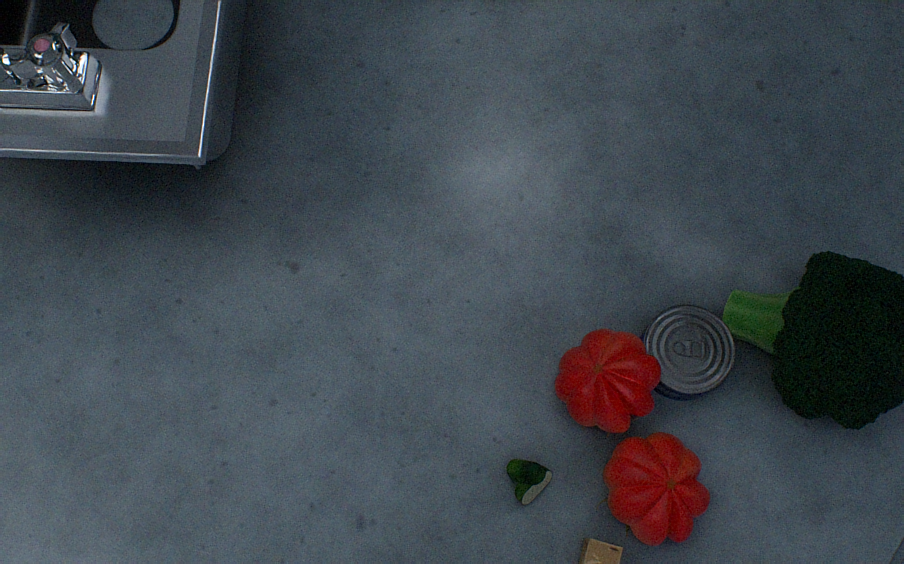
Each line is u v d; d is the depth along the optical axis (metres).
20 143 0.725
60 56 0.693
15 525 0.860
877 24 1.031
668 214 0.959
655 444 0.837
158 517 0.863
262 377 0.904
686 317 0.887
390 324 0.921
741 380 0.906
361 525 0.862
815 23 1.031
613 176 0.972
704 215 0.959
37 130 0.732
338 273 0.937
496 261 0.942
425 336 0.918
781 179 0.972
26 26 1.019
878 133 0.989
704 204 0.963
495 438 0.887
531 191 0.966
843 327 0.778
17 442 0.883
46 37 0.693
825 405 0.820
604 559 0.823
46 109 0.738
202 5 0.769
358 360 0.910
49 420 0.890
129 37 1.020
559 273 0.939
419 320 0.923
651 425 0.892
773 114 0.995
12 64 0.697
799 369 0.799
